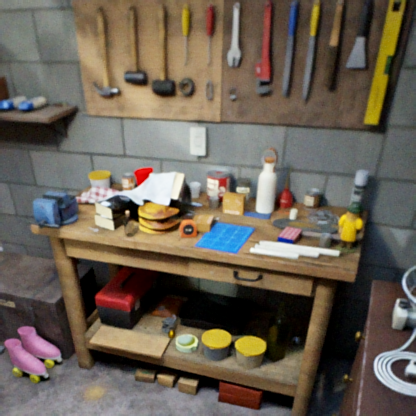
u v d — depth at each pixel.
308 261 1.641
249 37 1.741
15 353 2.412
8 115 2.081
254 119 1.919
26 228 2.812
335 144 1.878
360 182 1.843
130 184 2.243
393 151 1.815
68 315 2.339
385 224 2.002
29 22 2.029
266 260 1.679
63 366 2.594
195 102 1.965
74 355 2.665
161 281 2.676
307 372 1.985
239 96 1.885
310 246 1.744
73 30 1.981
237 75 1.839
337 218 1.929
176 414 2.275
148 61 1.931
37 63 2.134
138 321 2.452
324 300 1.734
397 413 1.026
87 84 2.091
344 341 2.461
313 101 1.796
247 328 2.386
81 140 2.300
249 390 2.201
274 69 1.777
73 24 1.966
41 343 2.522
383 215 1.982
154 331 2.399
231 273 1.798
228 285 2.517
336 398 2.313
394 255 2.072
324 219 1.926
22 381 2.510
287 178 1.977
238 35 1.751
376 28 1.582
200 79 1.900
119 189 2.298
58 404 2.363
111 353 2.408
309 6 1.614
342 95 1.746
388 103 1.707
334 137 1.864
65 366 2.593
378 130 1.789
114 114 2.133
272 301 2.475
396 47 1.594
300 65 1.736
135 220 1.994
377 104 1.685
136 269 2.544
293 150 1.955
